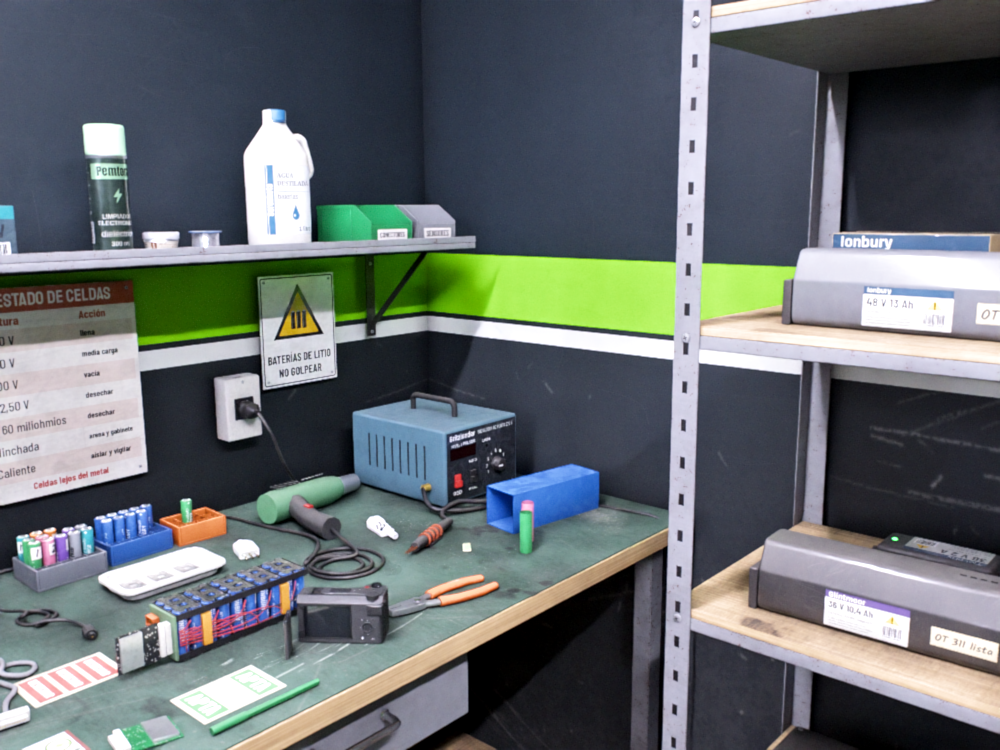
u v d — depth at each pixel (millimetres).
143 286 1593
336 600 1196
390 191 1994
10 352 1419
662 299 1695
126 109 1535
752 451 1616
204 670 1135
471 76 1930
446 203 2031
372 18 1903
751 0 1039
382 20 1923
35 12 1411
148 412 1627
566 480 1675
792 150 1494
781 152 1506
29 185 1433
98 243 1386
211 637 1181
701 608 1210
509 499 1686
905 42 1145
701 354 1657
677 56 1607
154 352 1622
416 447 1752
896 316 1050
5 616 1290
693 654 1759
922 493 1431
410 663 1169
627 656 1868
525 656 2063
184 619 1151
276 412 1834
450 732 2162
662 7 1613
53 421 1480
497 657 2124
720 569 1693
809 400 1510
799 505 1532
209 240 1512
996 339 984
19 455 1446
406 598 1341
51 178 1457
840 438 1507
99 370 1528
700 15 1077
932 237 1195
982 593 1037
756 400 1597
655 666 1740
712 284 1623
